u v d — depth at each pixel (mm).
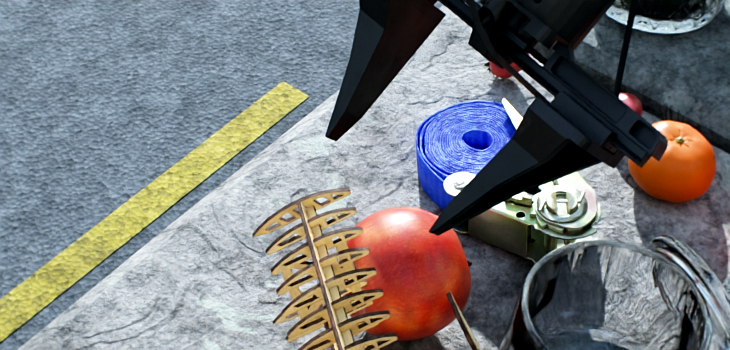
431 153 859
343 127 659
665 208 878
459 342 792
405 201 865
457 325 800
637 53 980
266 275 817
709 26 1002
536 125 592
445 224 626
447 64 960
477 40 619
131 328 786
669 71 969
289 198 862
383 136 906
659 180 861
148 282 810
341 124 655
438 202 859
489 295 818
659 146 598
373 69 650
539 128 592
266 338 785
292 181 873
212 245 832
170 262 821
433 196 861
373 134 907
